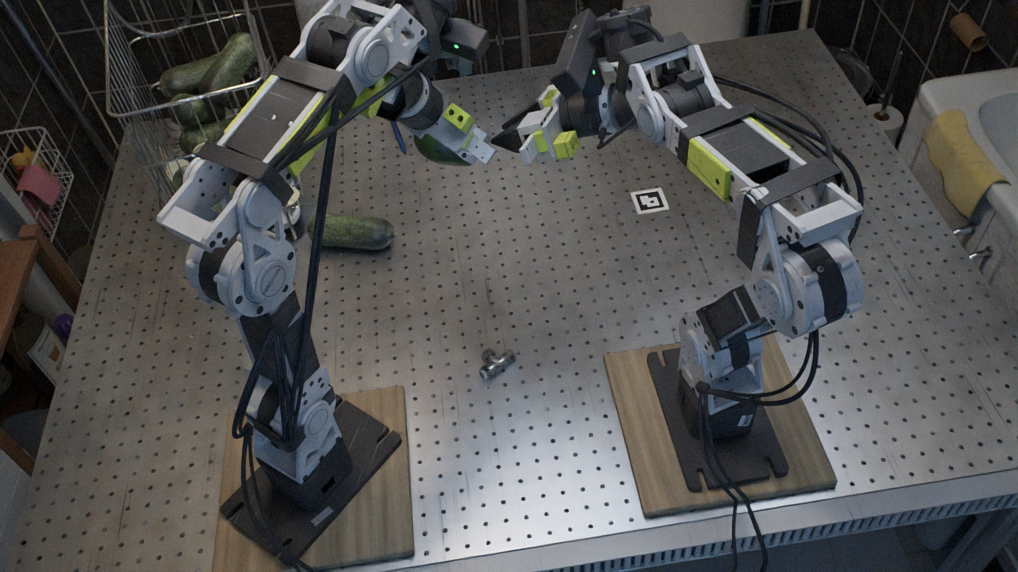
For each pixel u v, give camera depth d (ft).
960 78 5.051
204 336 4.178
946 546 6.057
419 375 3.934
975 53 6.928
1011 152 5.164
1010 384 3.689
